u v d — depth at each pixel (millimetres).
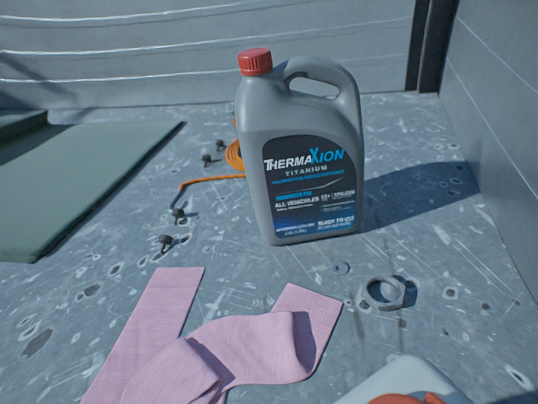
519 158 442
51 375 424
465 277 447
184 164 825
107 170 825
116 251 592
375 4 877
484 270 452
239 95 410
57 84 1260
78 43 1139
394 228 538
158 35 1056
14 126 1047
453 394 195
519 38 479
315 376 371
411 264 476
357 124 440
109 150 931
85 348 444
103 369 413
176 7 992
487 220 525
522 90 445
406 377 202
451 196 583
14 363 448
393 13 881
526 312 401
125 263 563
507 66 496
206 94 1146
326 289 460
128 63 1141
